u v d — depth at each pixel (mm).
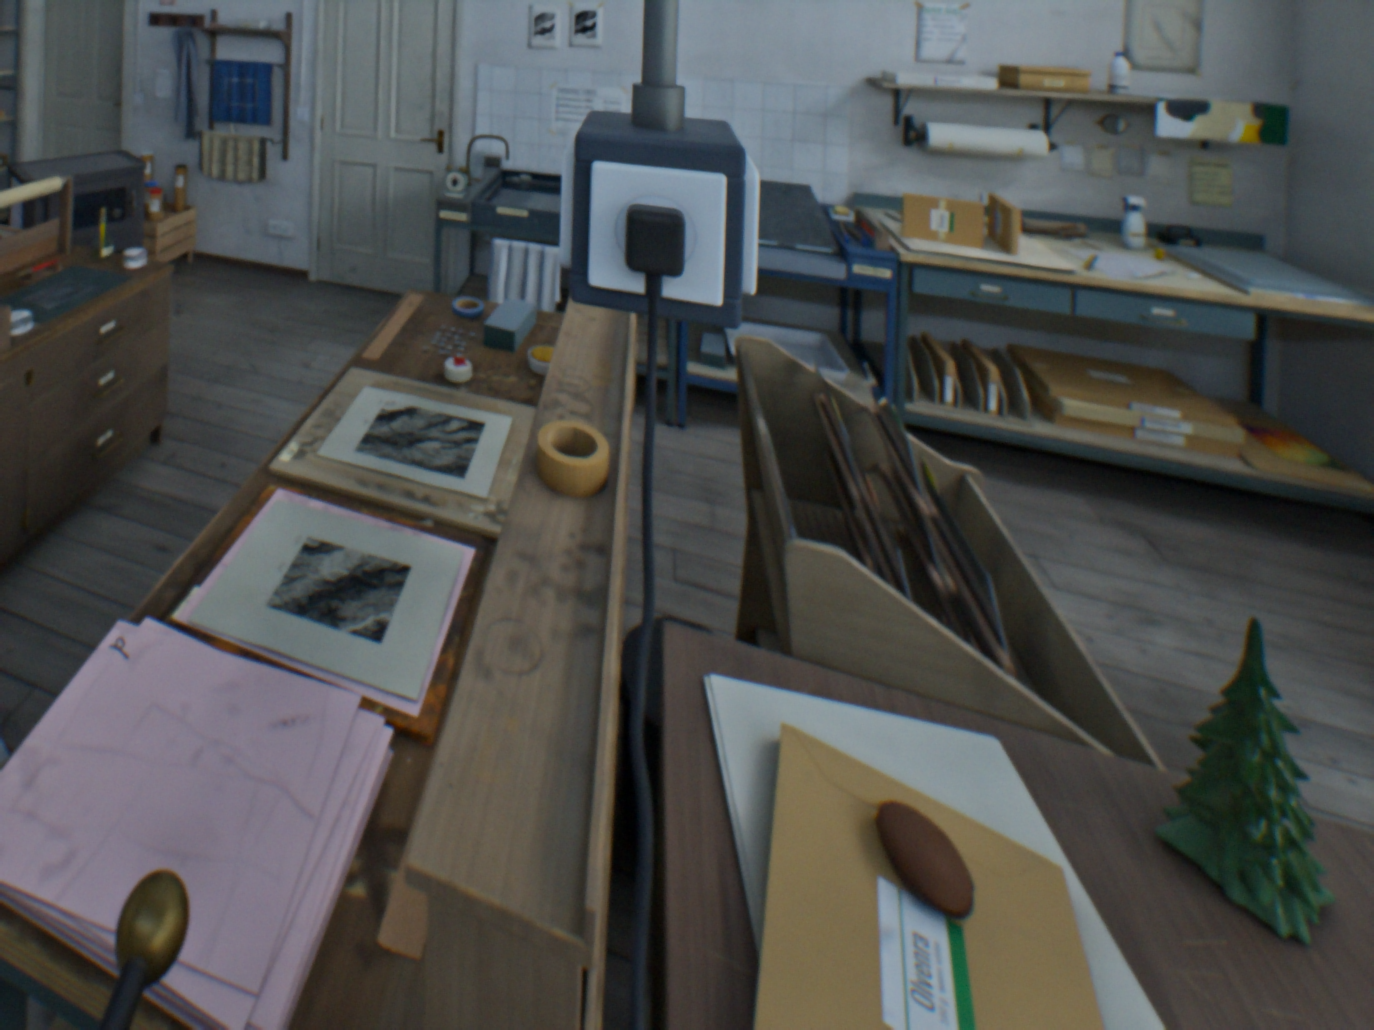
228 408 3137
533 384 1800
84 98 5402
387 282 4400
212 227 4827
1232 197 3080
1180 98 2983
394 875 787
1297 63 2988
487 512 1331
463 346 1975
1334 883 805
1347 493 2455
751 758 914
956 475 1766
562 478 1028
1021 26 3335
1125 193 3205
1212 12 3108
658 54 498
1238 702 811
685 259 443
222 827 800
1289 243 3000
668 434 3040
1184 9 3138
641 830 306
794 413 1886
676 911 763
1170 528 2566
